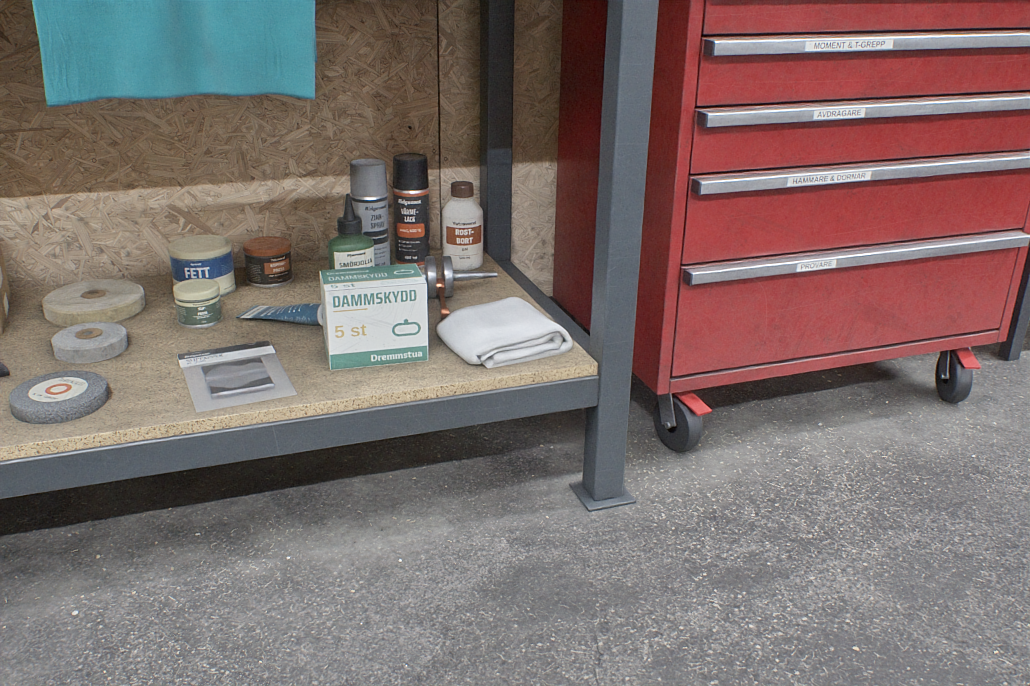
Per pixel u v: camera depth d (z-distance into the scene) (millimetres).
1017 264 1707
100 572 1308
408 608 1253
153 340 1436
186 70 978
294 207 1759
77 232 1648
